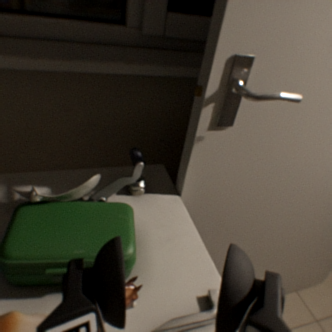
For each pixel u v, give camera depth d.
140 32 0.810
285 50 0.563
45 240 0.461
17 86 0.725
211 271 0.552
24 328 0.309
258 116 0.643
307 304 1.374
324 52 0.599
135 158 0.605
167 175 0.771
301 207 0.948
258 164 0.742
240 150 0.688
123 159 0.960
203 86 0.564
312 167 0.833
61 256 0.444
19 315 0.319
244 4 0.482
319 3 0.528
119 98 0.828
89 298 0.124
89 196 0.662
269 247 1.042
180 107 0.908
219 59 0.526
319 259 1.275
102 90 0.798
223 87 0.566
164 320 0.464
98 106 0.823
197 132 0.611
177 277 0.530
